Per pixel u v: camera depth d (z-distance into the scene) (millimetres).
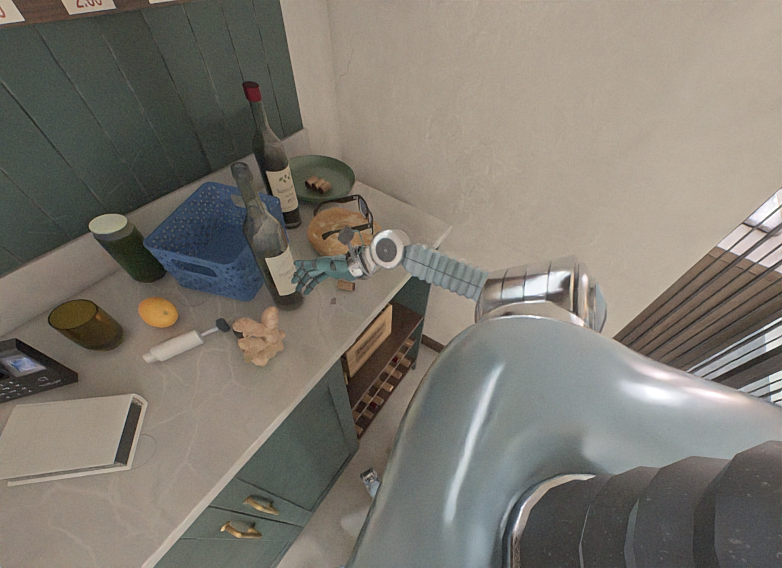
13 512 468
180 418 569
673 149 734
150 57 599
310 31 859
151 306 606
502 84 801
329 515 1344
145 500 498
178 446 545
